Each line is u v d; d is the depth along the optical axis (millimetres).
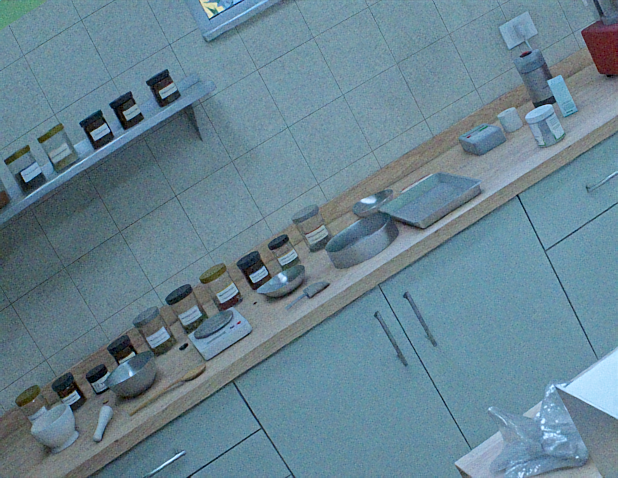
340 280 2896
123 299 3181
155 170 3169
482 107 3613
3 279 2997
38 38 2937
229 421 2753
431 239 2913
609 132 3108
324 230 3212
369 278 2851
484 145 3344
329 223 3429
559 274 3129
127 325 3198
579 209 3126
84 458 2583
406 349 2951
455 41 3546
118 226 3142
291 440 2839
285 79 3311
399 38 3458
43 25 2938
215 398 2727
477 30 3575
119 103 2937
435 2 3493
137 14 3066
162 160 3174
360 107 3436
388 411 2954
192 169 3222
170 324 3241
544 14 3675
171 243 3226
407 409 2978
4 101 2920
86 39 3007
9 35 2894
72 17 2975
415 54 3491
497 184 3027
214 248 3291
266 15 3250
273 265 3303
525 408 3146
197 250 3267
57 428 2678
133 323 3002
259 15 3240
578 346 3194
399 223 3107
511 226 3037
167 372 2871
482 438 3097
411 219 2975
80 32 2995
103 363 3160
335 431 2892
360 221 3115
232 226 3307
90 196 3088
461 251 2980
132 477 2652
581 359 3206
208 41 3159
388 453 2972
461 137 3456
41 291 3058
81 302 3121
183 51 3150
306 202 3404
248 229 3332
